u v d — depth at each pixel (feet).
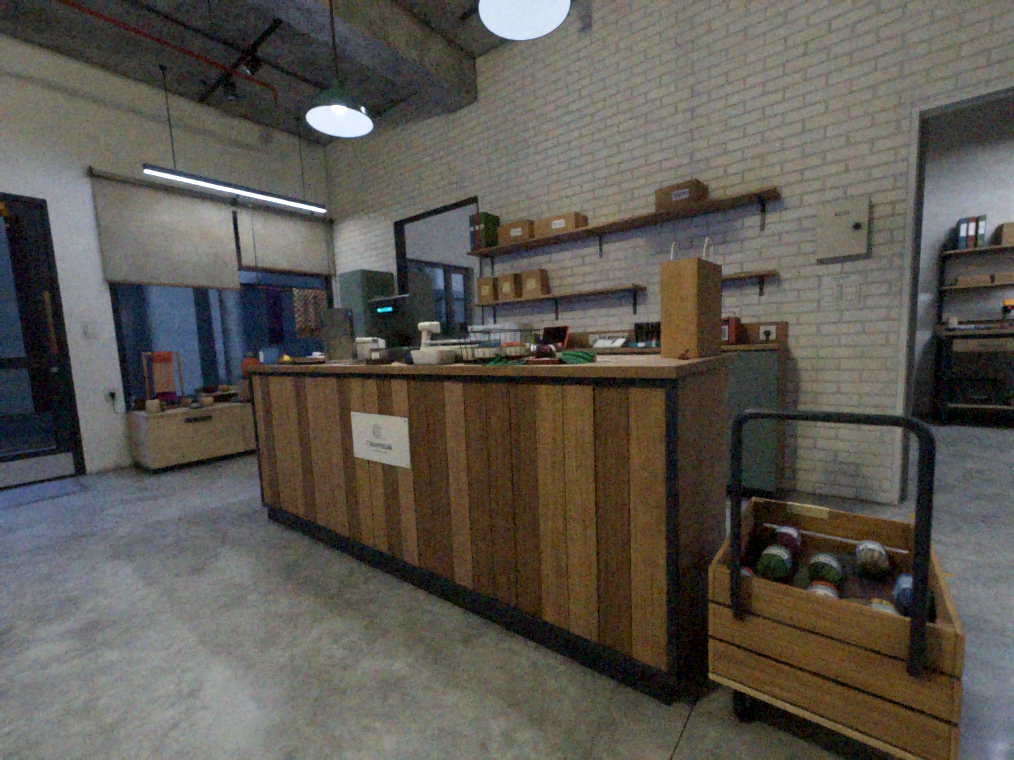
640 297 10.377
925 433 2.524
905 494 8.154
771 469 8.082
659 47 9.549
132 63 12.254
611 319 10.878
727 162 8.985
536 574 4.542
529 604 4.643
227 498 9.820
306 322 16.122
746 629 3.370
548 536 4.384
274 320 15.238
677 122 9.490
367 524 6.361
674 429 3.480
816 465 8.605
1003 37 6.631
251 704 4.043
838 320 8.156
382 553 6.171
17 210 11.263
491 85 12.348
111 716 3.988
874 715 2.938
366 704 3.982
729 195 8.320
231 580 6.260
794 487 8.871
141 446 12.354
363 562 6.613
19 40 11.211
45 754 3.642
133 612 5.587
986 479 9.097
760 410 3.027
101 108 12.410
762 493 8.423
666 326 4.563
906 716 2.837
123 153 12.794
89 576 6.567
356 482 6.435
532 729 3.655
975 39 6.805
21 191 11.292
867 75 7.573
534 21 5.476
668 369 3.404
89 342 12.346
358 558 6.694
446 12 10.792
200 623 5.293
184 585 6.183
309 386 6.986
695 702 3.858
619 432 3.803
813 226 8.235
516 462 4.547
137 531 8.179
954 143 14.599
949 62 6.991
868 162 7.676
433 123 13.847
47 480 11.874
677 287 4.478
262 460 8.337
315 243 17.221
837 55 7.791
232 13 10.585
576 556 4.201
